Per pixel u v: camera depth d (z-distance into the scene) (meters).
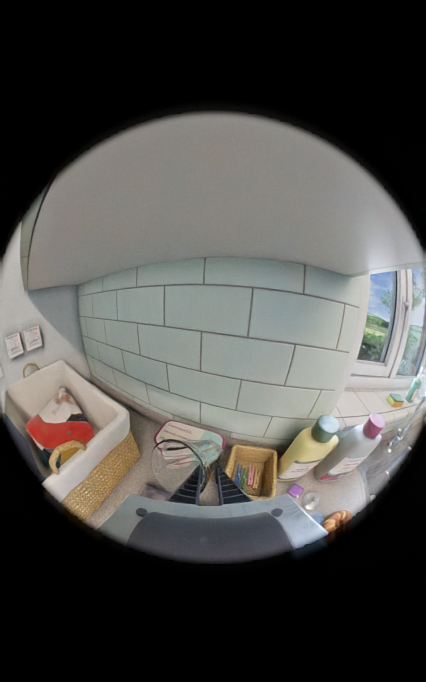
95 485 0.111
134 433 0.388
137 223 0.105
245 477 0.262
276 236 0.132
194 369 0.340
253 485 0.234
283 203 0.067
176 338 0.333
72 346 0.475
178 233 0.146
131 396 0.477
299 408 0.284
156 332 0.347
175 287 0.299
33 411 0.174
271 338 0.267
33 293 0.222
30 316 0.227
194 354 0.329
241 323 0.278
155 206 0.080
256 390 0.306
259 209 0.084
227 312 0.280
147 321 0.348
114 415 0.268
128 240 0.145
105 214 0.070
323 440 0.180
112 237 0.122
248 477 0.264
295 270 0.219
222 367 0.316
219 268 0.261
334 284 0.198
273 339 0.266
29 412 0.151
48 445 0.120
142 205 0.075
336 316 0.213
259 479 0.256
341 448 0.185
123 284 0.345
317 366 0.249
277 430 0.319
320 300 0.217
